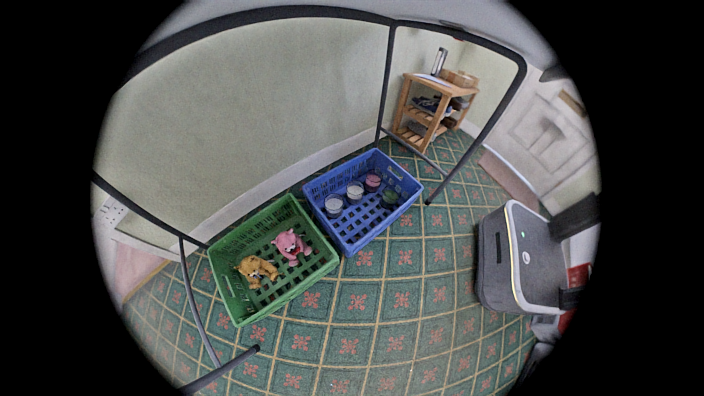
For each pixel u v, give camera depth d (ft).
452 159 2.989
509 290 0.909
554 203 2.053
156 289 1.183
